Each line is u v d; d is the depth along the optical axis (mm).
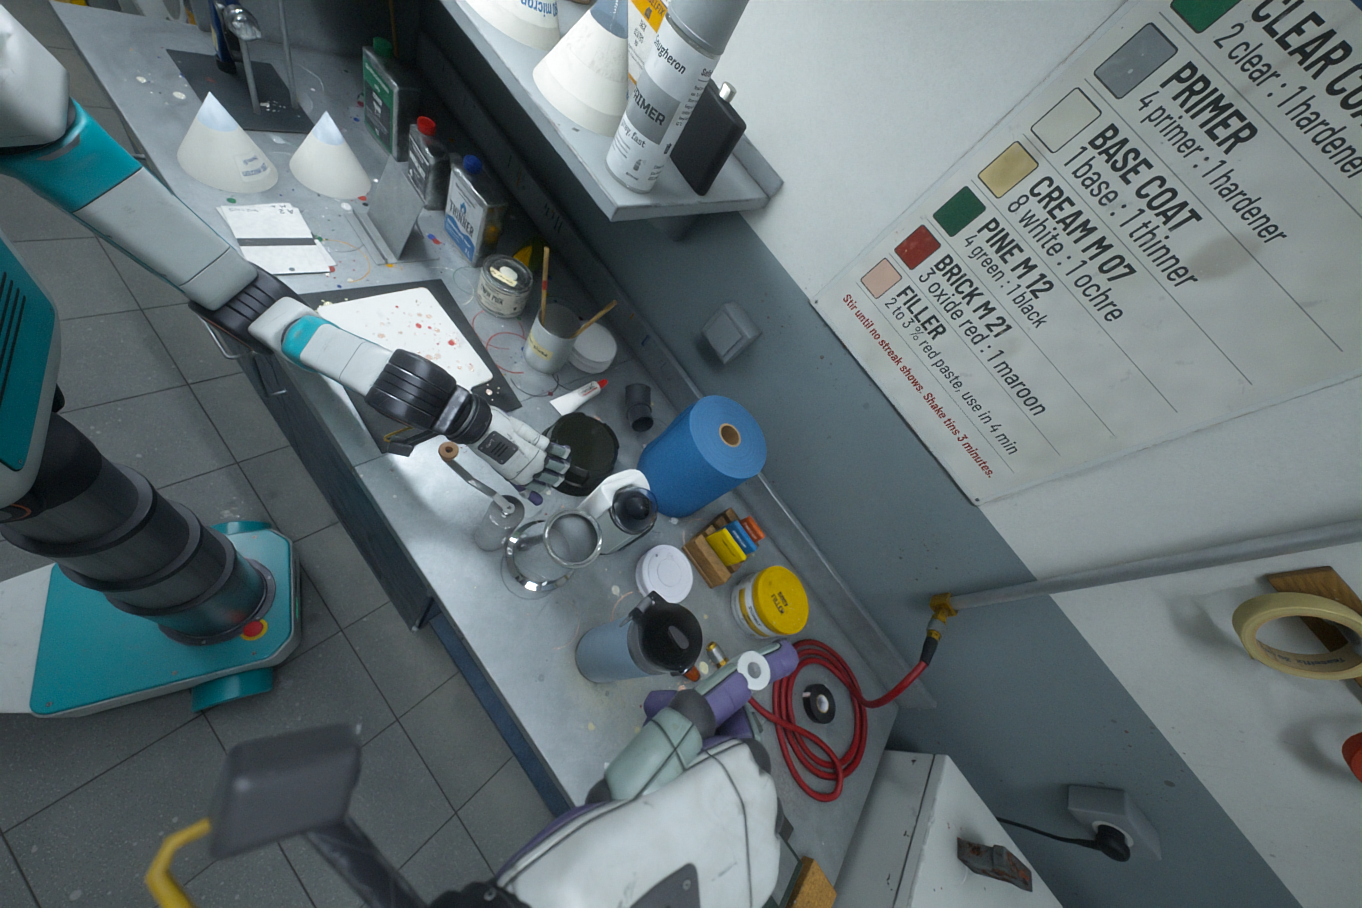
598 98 525
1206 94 429
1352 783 566
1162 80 442
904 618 904
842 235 693
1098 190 498
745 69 687
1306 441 480
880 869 771
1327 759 573
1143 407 546
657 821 151
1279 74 401
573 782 615
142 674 905
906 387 714
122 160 410
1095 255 520
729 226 808
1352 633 484
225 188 752
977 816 840
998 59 513
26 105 339
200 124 704
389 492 667
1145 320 515
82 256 1360
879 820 851
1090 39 461
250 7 889
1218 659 603
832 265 720
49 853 884
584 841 143
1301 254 431
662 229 795
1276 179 423
